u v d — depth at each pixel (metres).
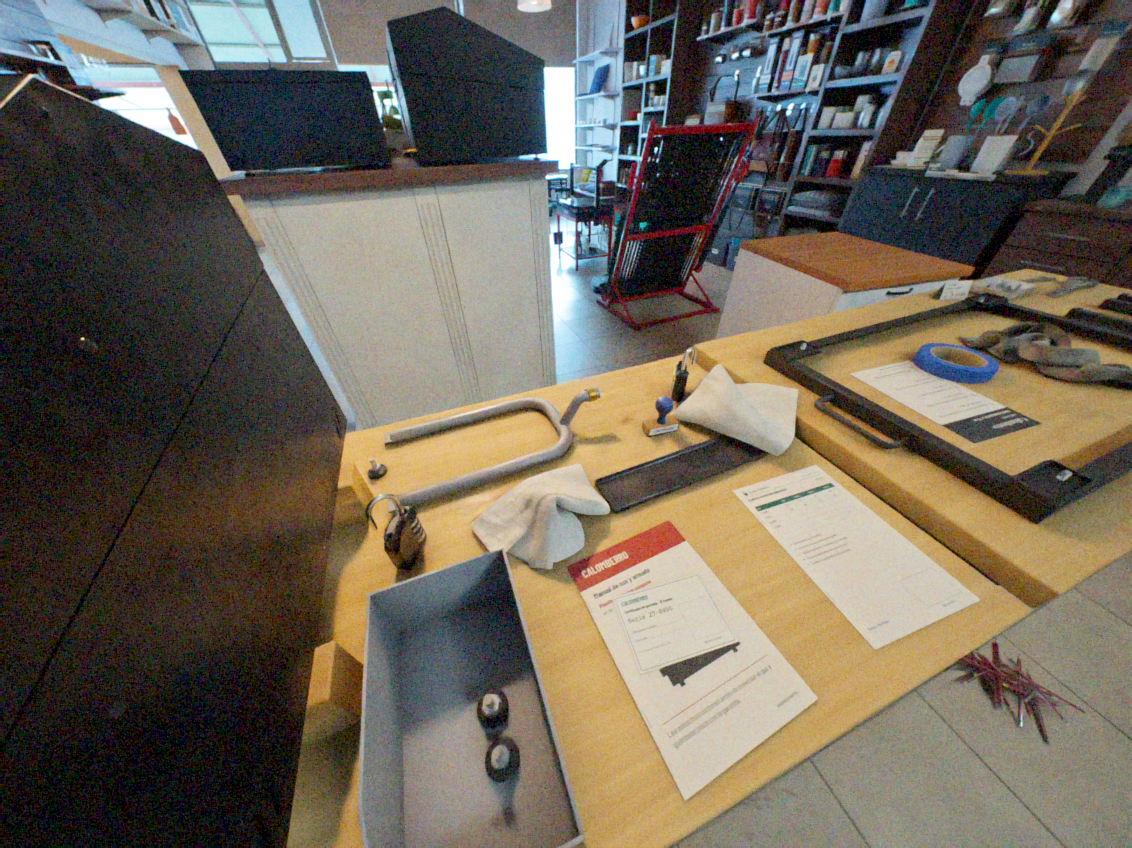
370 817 0.221
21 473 0.136
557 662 0.344
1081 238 1.681
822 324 0.850
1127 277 1.620
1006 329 0.749
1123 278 1.630
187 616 0.189
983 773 0.881
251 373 0.311
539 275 1.628
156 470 0.194
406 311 1.516
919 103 2.351
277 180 1.114
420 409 1.817
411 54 1.066
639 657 0.342
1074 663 1.051
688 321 2.963
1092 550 0.394
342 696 0.289
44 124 0.183
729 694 0.319
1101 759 0.894
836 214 2.826
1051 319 0.800
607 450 0.568
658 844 0.255
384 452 0.580
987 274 2.019
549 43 5.636
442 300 1.539
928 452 0.500
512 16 5.319
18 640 0.123
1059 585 0.366
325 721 0.287
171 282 0.243
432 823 0.264
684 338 2.728
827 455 0.557
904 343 0.766
